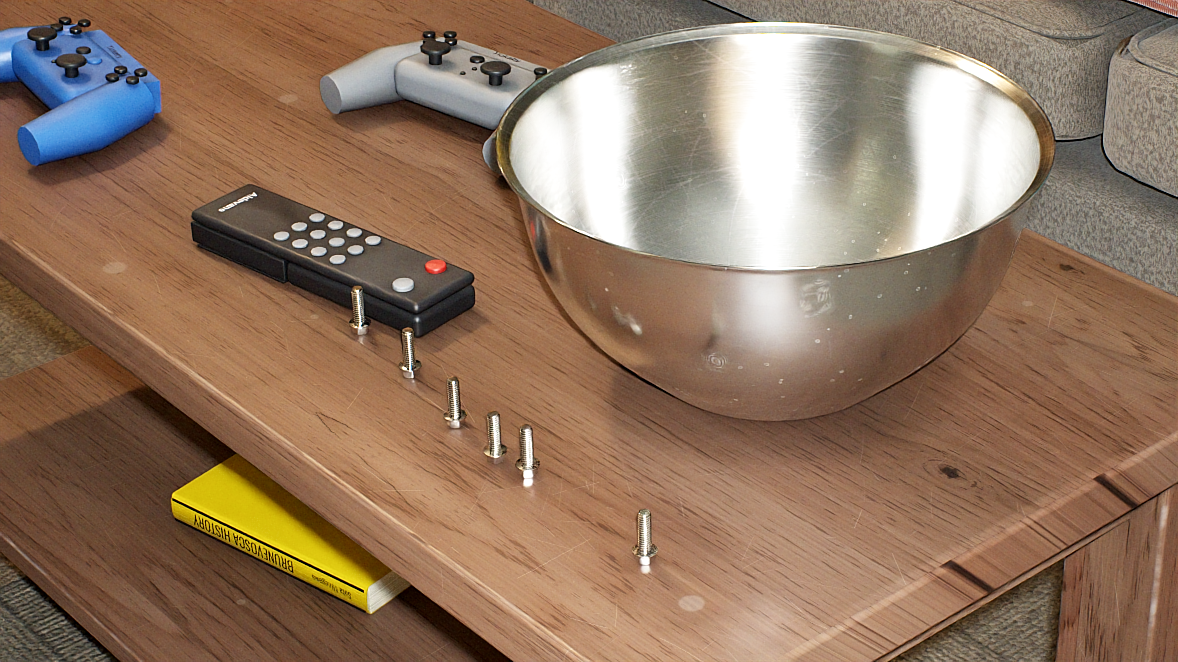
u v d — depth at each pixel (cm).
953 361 118.8
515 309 124.4
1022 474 110.1
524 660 103.0
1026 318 122.2
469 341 121.7
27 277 132.0
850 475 110.4
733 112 125.0
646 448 112.8
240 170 139.1
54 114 139.1
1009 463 110.9
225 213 130.0
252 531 158.2
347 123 144.1
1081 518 109.8
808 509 108.2
